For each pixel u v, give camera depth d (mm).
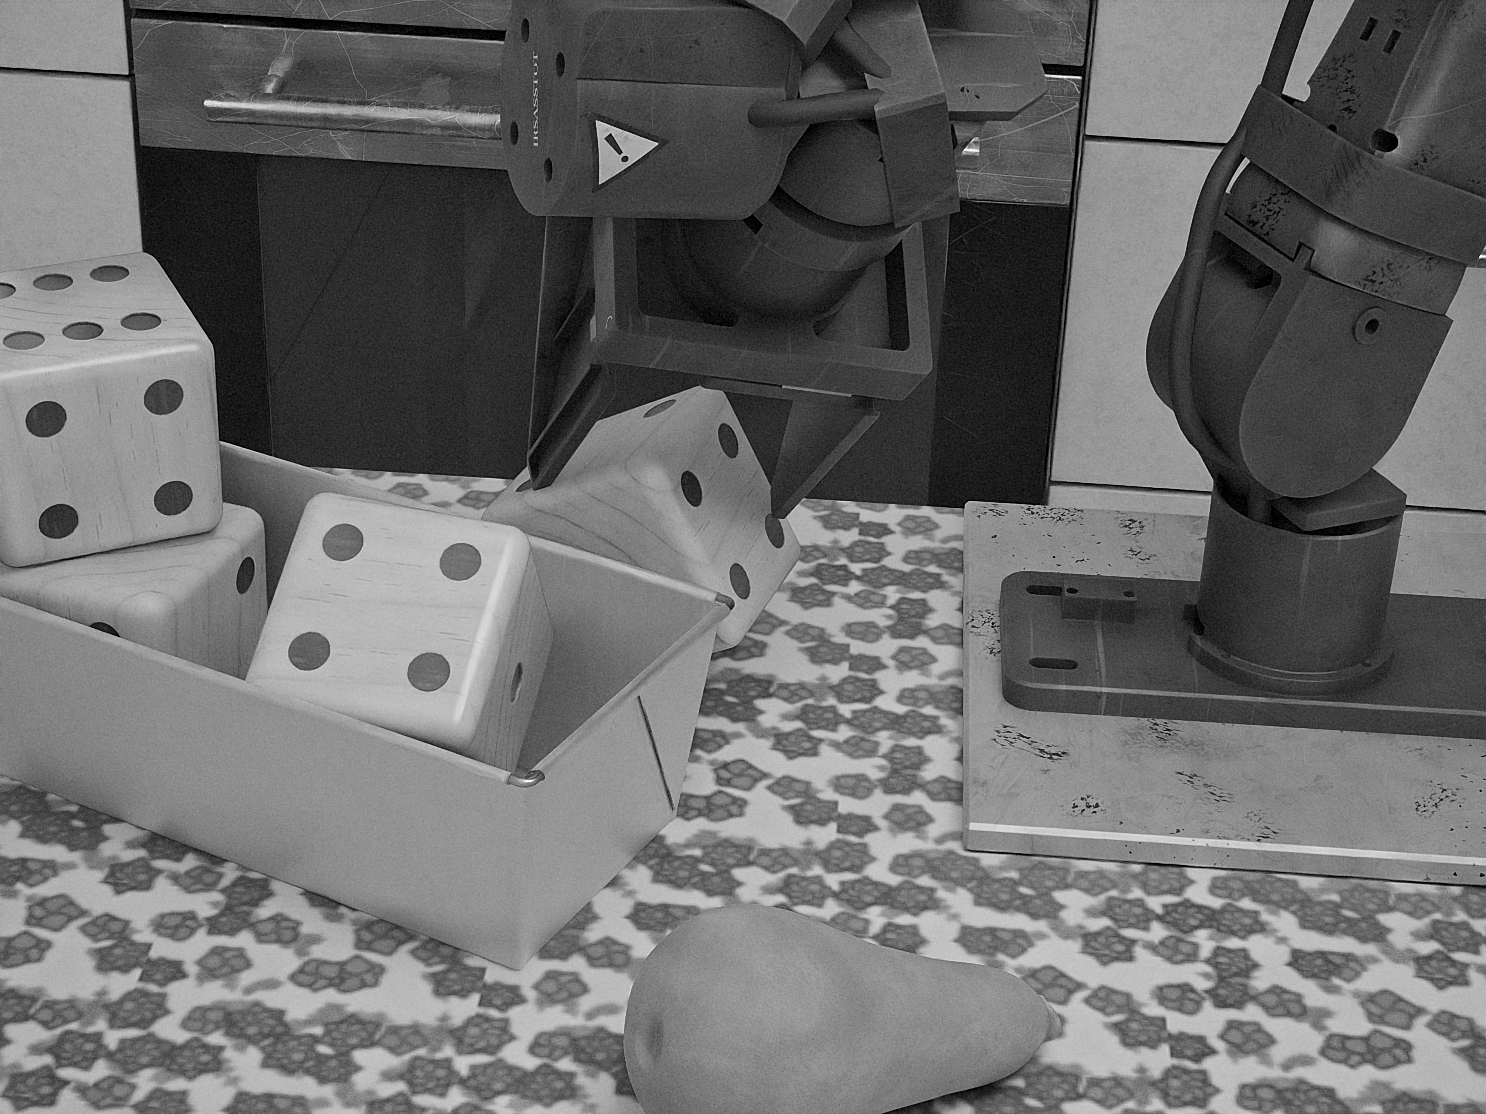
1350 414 828
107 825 823
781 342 796
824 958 677
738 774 858
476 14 1674
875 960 693
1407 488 1779
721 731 880
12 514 802
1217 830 822
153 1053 731
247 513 856
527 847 737
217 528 845
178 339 803
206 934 777
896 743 877
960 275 1728
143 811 816
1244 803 835
